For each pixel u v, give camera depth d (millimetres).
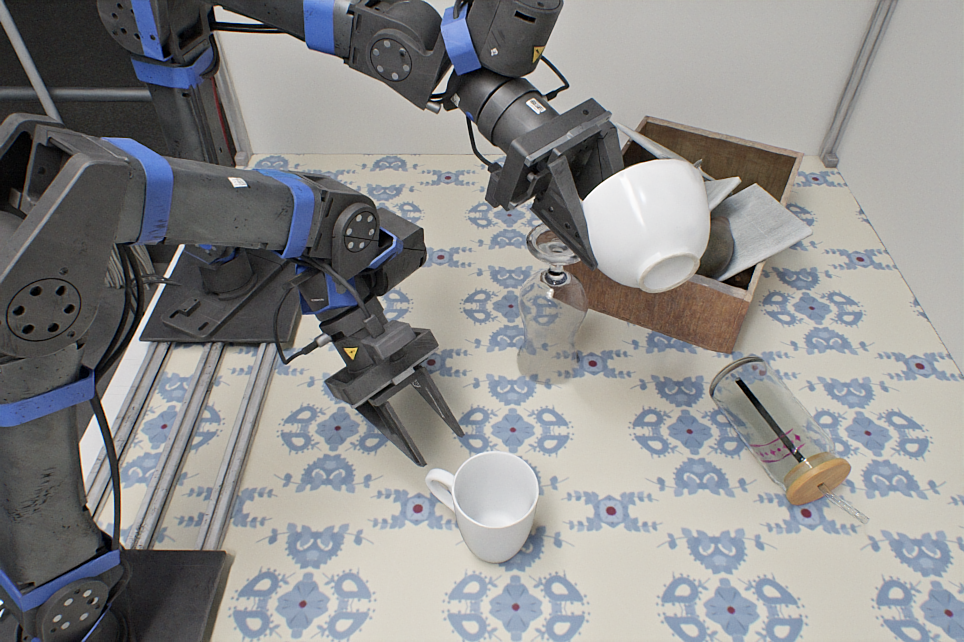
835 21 1029
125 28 632
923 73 928
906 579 670
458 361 870
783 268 988
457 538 704
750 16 1026
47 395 428
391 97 1129
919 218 935
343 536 706
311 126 1169
